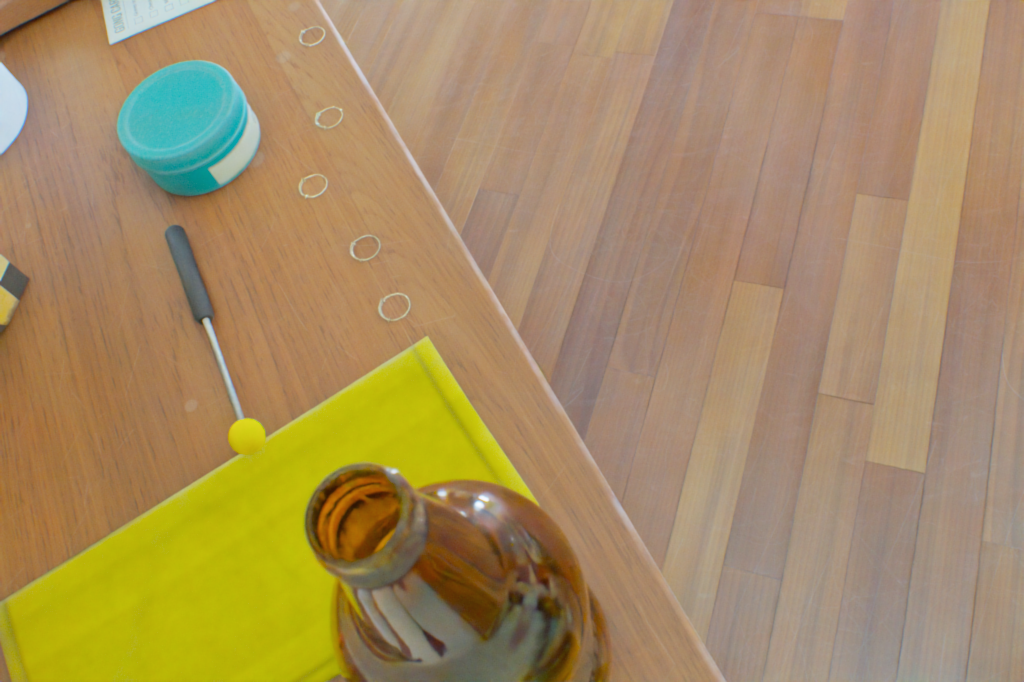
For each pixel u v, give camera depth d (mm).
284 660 476
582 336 1444
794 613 1200
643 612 457
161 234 631
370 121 642
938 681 1133
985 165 1447
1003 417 1264
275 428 544
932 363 1317
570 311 1469
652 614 455
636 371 1400
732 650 1194
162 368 580
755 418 1333
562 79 1696
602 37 1724
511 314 1487
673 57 1669
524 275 1517
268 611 490
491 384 531
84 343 601
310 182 627
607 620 458
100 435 566
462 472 505
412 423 525
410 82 1765
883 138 1506
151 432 560
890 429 1286
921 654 1150
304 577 495
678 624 451
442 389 531
